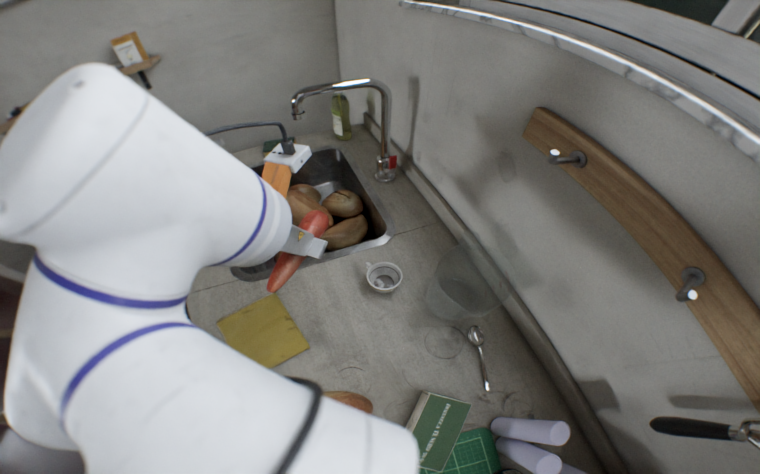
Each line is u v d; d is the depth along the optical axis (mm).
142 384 66
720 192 117
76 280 76
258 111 924
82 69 56
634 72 134
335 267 519
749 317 98
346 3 568
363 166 708
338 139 790
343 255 535
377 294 486
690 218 146
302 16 651
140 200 85
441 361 408
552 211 306
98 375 62
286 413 80
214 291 474
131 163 75
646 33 165
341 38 732
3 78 321
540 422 254
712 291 127
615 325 249
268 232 192
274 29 659
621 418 239
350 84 407
